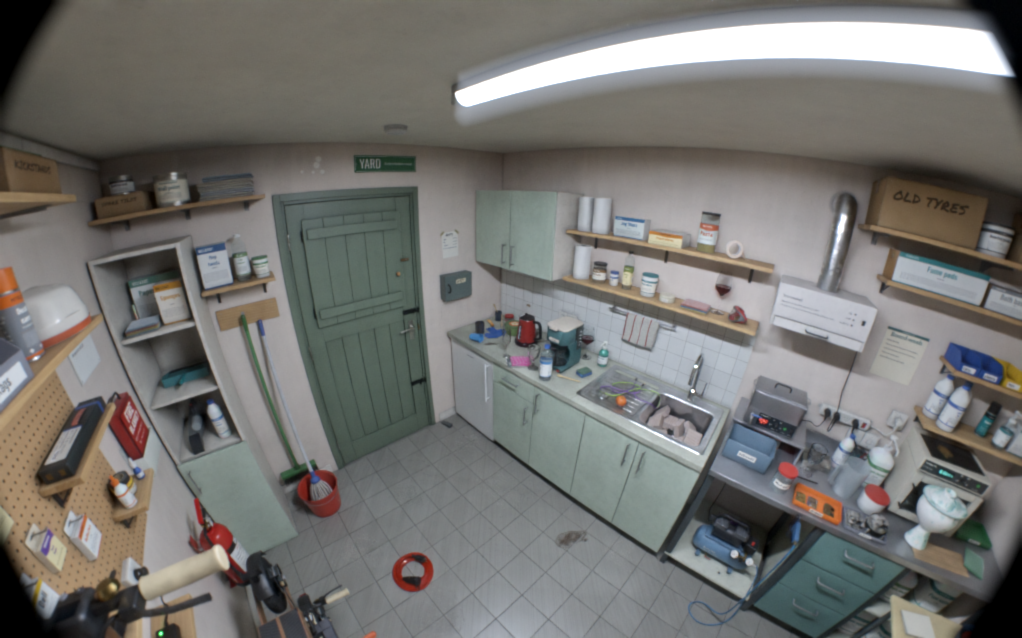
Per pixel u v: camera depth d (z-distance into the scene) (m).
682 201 1.660
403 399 2.580
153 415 1.011
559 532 1.887
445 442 2.666
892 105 0.418
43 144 0.448
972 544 0.566
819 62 0.389
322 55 0.540
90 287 0.739
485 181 2.512
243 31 0.370
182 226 1.200
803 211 1.216
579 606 1.421
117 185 0.824
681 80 0.661
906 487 0.804
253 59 0.482
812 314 1.112
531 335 2.429
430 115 1.205
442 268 2.480
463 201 2.427
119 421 0.696
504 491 2.208
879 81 0.359
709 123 1.003
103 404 0.571
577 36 0.514
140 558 0.553
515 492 2.201
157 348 1.224
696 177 1.563
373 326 2.203
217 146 1.205
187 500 1.088
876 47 0.229
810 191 1.167
